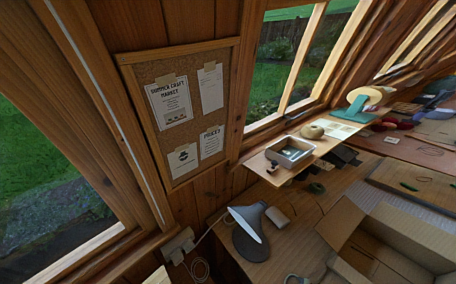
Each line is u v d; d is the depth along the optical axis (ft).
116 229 2.123
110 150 1.328
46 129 1.117
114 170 1.451
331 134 2.903
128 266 2.077
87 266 1.987
